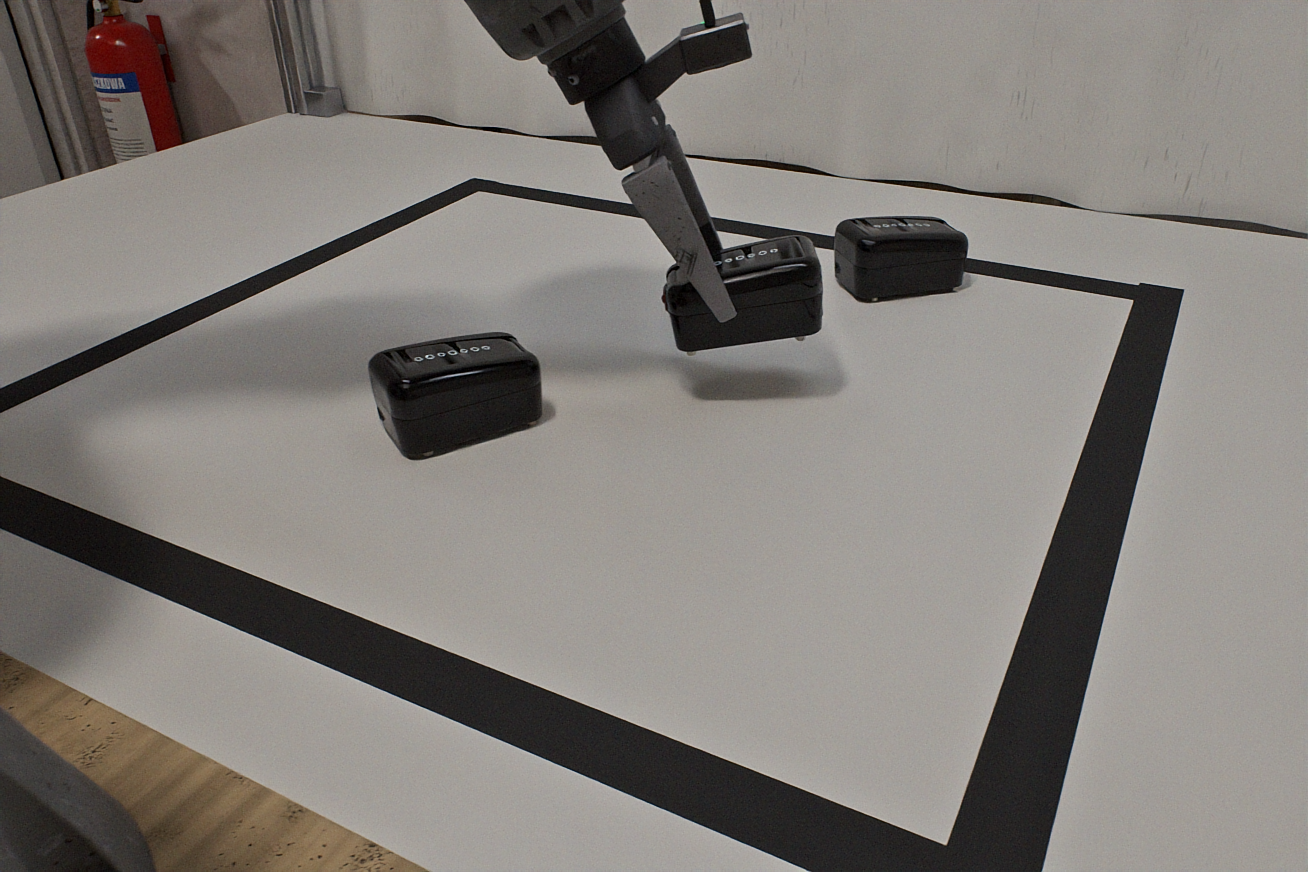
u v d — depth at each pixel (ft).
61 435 2.381
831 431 2.338
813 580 1.882
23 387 2.589
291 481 2.197
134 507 2.122
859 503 2.090
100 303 3.045
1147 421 2.350
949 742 1.547
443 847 1.403
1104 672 1.668
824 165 4.045
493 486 2.167
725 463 2.229
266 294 3.082
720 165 4.154
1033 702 1.613
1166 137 3.429
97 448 2.328
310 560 1.959
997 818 1.427
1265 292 2.969
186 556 1.975
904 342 2.727
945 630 1.760
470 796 1.476
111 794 1.433
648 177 2.089
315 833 1.372
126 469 2.250
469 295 3.049
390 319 2.911
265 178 4.106
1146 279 3.066
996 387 2.504
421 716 1.611
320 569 1.934
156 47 7.277
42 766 1.187
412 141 4.551
